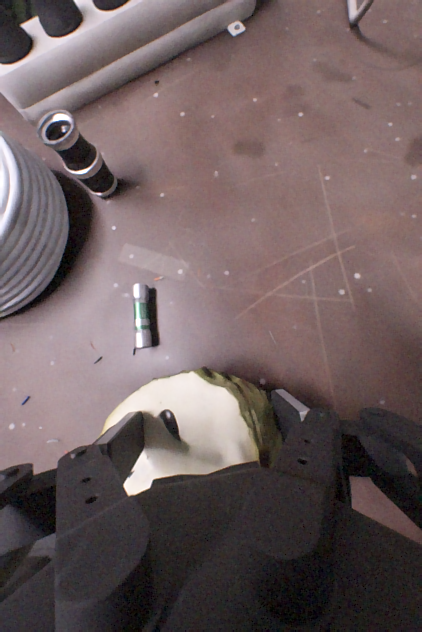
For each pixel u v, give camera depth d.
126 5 0.183
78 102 0.216
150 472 0.109
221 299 0.170
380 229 0.169
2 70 0.181
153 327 0.170
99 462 0.056
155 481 0.056
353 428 0.075
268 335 0.161
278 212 0.179
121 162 0.204
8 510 0.059
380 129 0.186
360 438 0.070
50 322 0.179
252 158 0.192
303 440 0.055
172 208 0.189
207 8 0.203
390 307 0.157
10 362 0.175
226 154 0.195
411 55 0.197
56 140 0.141
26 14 0.209
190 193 0.190
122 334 0.172
